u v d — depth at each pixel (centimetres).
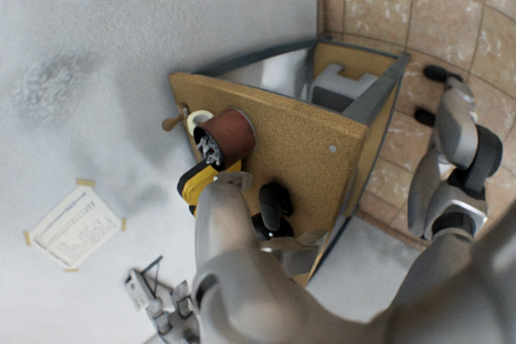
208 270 8.3
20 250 16.5
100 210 40.1
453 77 54.1
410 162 96.2
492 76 40.8
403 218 119.2
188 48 44.5
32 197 21.1
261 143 30.9
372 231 132.8
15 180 16.2
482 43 37.4
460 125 23.0
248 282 7.2
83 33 21.4
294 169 28.9
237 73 62.2
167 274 72.9
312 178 27.1
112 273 47.7
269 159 31.9
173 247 70.6
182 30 40.4
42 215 24.1
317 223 33.0
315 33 85.6
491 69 39.7
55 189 27.2
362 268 112.7
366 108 25.3
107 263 45.3
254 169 37.5
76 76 24.6
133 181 47.4
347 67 78.4
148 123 45.2
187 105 43.3
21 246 17.1
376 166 115.7
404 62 52.4
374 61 68.2
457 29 43.3
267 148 30.6
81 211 34.8
